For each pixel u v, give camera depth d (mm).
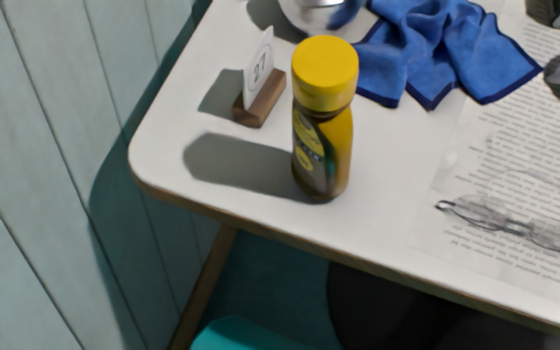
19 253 781
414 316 1485
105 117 884
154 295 1231
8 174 720
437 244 761
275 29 890
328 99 644
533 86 848
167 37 986
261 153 812
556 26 881
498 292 736
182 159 810
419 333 1471
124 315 1126
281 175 800
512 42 869
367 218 775
